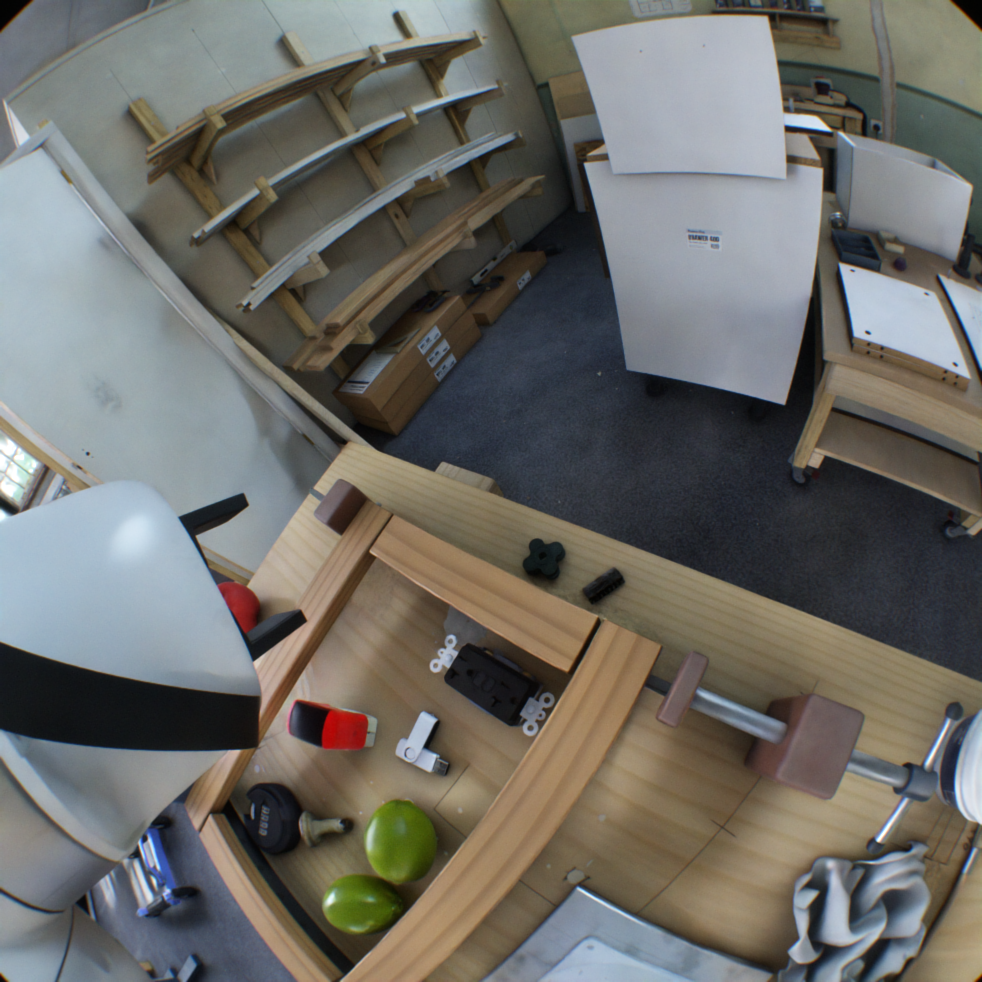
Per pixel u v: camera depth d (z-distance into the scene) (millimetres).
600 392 1442
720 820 182
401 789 275
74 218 510
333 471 544
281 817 263
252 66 718
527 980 141
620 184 692
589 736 207
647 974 115
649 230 764
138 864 925
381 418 1695
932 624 568
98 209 577
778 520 933
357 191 1437
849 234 656
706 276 782
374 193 1403
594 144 2061
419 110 1141
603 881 186
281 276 1217
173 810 1083
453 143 1691
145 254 794
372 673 348
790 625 234
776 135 373
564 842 213
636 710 251
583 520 1186
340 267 1561
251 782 319
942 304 451
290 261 1221
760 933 112
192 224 957
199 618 62
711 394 1243
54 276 508
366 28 911
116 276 727
